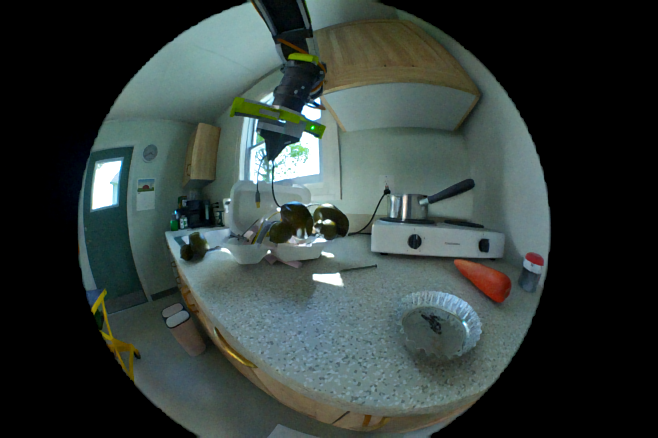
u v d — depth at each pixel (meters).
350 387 0.050
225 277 0.207
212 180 1.263
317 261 0.295
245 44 0.300
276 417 0.240
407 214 0.312
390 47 0.134
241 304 0.143
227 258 0.302
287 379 0.063
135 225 0.715
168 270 1.135
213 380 0.372
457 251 0.209
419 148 0.432
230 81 0.699
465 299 0.096
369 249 0.365
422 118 0.334
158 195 0.987
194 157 0.991
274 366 0.069
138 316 0.462
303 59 0.102
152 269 0.916
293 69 0.119
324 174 0.664
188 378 0.280
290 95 0.146
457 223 0.250
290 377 0.061
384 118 0.414
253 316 0.125
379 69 0.199
